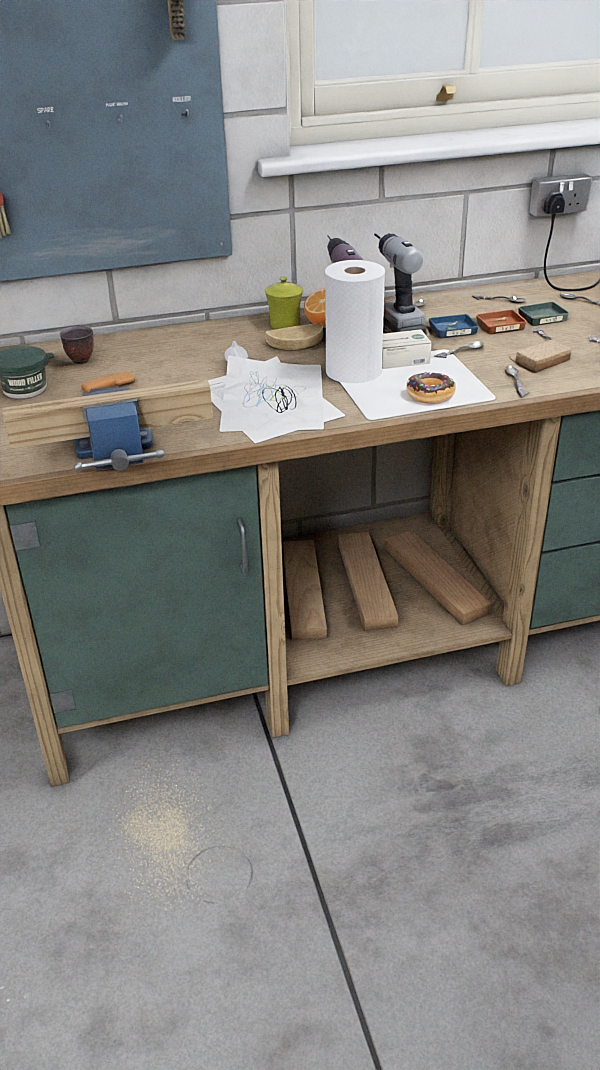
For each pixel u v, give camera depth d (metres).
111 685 2.209
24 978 1.943
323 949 1.981
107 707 2.243
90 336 2.191
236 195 2.271
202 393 1.831
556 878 2.105
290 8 2.162
